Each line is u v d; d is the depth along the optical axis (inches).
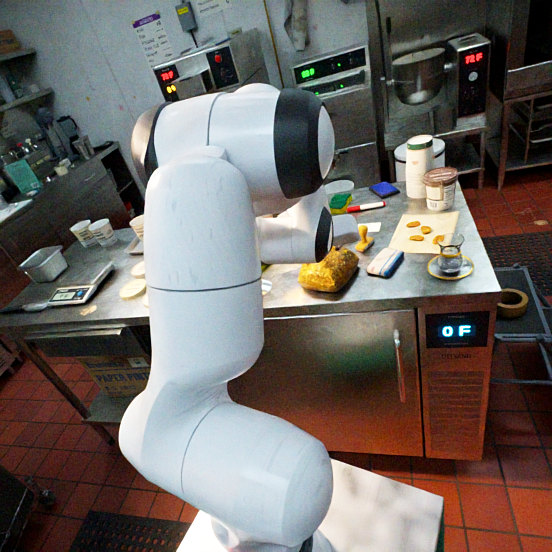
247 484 13.02
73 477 77.05
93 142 164.43
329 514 25.42
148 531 63.91
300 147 13.61
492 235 99.70
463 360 42.53
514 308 54.74
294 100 13.69
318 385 50.65
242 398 56.52
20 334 62.71
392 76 115.53
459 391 45.51
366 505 25.22
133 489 71.16
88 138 149.59
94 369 72.73
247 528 13.24
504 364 69.80
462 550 50.39
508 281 61.65
